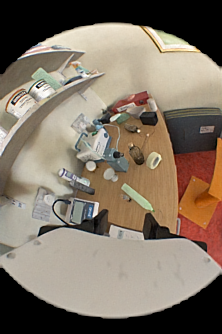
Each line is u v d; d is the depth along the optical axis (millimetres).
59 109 406
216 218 435
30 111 128
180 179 919
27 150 275
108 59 350
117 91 669
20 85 129
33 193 289
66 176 343
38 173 322
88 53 274
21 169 249
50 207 325
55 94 179
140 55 272
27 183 270
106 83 596
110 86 624
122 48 229
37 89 150
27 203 254
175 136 817
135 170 335
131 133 446
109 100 779
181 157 1017
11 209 178
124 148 421
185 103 558
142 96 521
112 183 365
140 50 222
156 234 62
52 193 347
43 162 347
